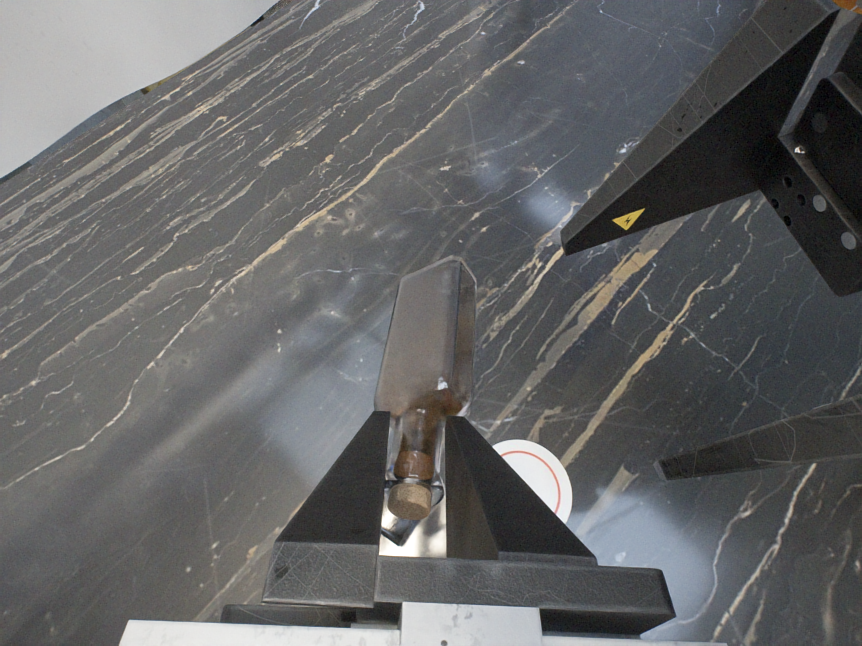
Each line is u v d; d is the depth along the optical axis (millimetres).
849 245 141
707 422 334
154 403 356
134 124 491
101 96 496
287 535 87
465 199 431
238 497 323
